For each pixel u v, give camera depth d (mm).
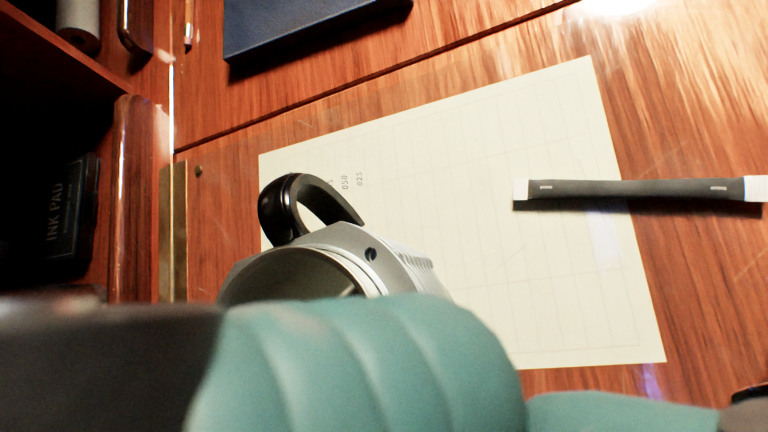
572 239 223
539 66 247
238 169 329
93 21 427
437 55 278
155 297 340
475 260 241
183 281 330
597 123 228
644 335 202
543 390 216
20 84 365
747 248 193
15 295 301
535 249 229
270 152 319
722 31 213
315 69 316
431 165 263
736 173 199
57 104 400
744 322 188
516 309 228
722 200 194
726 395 186
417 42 284
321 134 303
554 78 242
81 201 380
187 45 376
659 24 225
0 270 380
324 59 314
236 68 347
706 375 190
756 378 183
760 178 189
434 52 279
